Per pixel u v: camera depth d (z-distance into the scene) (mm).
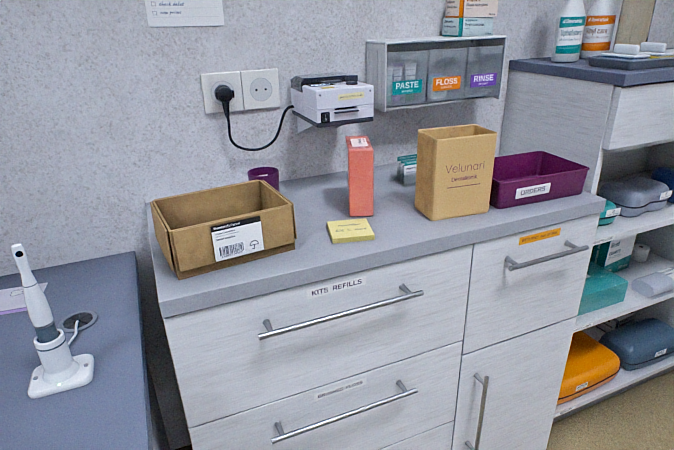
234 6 968
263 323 776
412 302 894
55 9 853
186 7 933
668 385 1664
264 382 827
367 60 1112
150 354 1197
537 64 1197
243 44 1003
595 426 1513
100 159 979
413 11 1123
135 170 1014
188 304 705
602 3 1194
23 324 828
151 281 1124
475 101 1292
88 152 965
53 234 998
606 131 1059
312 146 1154
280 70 1054
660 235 1683
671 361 1648
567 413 1545
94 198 1003
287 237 798
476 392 1084
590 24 1214
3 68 856
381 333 893
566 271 1044
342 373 893
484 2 1098
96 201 1007
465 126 944
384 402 914
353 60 1112
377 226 900
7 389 683
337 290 812
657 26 1453
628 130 1065
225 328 753
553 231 975
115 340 782
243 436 856
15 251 608
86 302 888
